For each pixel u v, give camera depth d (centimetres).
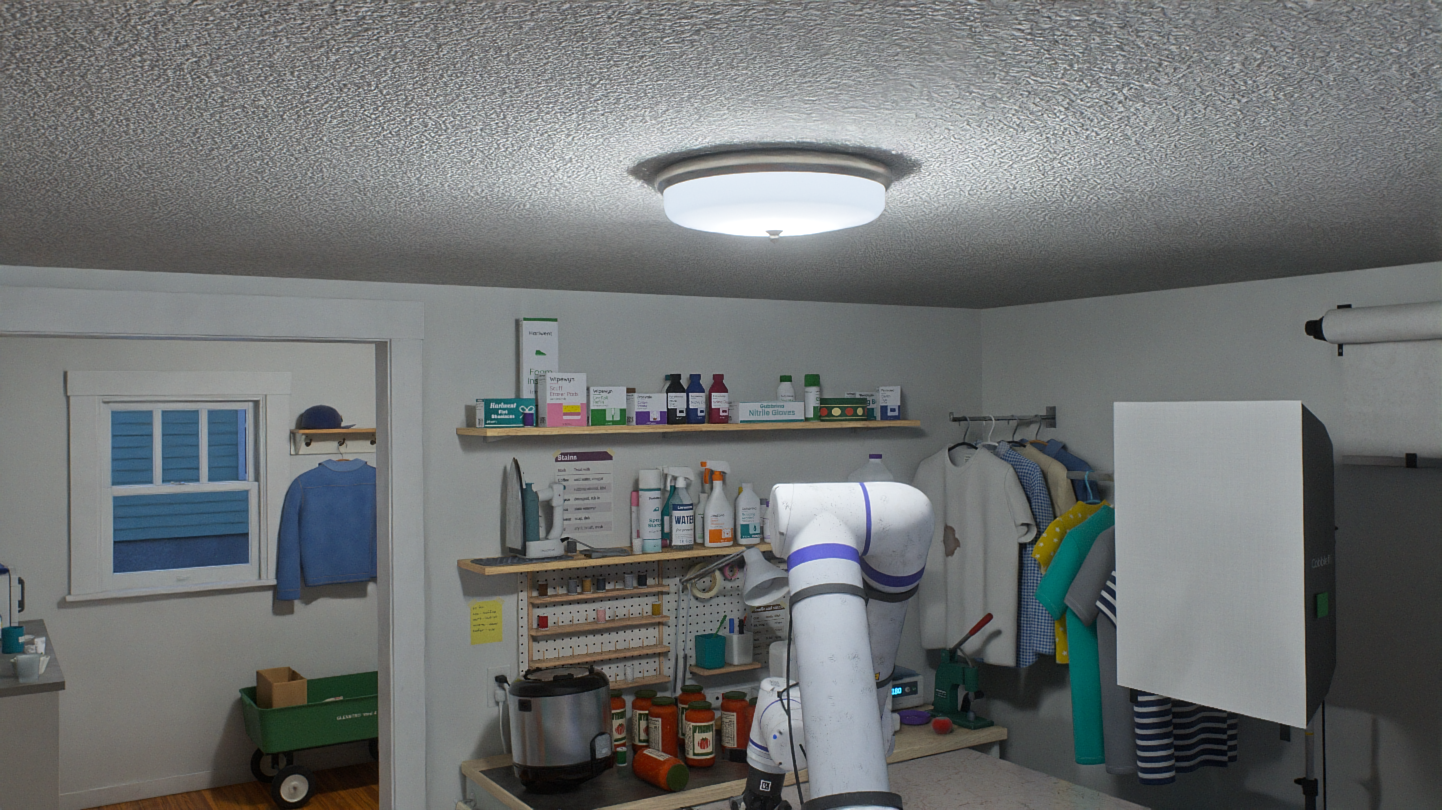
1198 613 279.6
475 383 343.6
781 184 164.0
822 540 190.7
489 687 344.1
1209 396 364.8
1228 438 272.6
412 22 108.7
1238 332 356.3
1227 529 273.0
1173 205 214.9
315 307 318.6
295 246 256.2
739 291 367.8
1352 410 320.0
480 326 344.5
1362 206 218.3
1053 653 377.7
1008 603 378.6
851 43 116.4
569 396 337.6
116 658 572.2
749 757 244.8
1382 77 130.8
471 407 342.8
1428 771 310.5
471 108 140.1
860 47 117.8
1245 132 157.0
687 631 370.8
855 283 347.2
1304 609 257.5
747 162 163.4
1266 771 349.4
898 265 303.3
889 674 220.4
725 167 164.6
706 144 160.7
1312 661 260.1
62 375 561.8
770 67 124.4
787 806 248.0
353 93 132.9
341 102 136.7
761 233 184.8
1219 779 362.5
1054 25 111.5
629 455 369.2
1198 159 174.2
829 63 123.2
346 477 620.0
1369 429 316.1
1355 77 130.7
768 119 147.0
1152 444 290.2
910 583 202.8
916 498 196.6
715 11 106.6
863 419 388.6
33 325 284.5
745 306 392.1
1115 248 274.3
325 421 605.4
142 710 577.9
